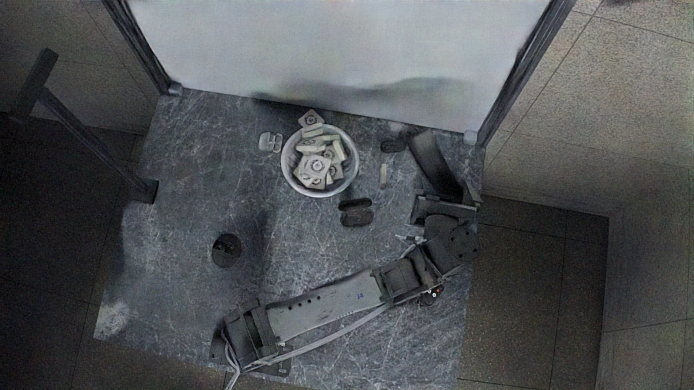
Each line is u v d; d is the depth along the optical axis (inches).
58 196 83.50
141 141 86.65
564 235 83.81
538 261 82.50
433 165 38.71
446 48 40.60
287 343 47.48
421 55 42.17
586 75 48.58
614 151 62.23
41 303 78.28
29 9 52.97
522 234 83.71
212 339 47.33
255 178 52.28
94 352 76.49
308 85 50.27
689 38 39.68
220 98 54.68
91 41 58.52
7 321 77.12
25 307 77.95
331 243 50.63
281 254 50.20
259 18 40.88
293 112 54.39
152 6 41.13
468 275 50.05
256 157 52.90
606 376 74.05
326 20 39.80
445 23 37.61
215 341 47.29
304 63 46.49
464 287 49.72
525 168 72.44
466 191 38.91
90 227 82.18
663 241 65.89
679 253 61.31
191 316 48.27
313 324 31.60
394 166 52.99
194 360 47.11
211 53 47.26
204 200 51.50
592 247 83.34
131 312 48.15
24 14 54.11
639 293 69.80
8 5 52.50
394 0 36.16
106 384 75.16
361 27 39.94
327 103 53.22
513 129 62.22
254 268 49.75
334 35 41.58
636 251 73.17
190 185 51.90
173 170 52.31
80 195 83.67
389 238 50.90
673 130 54.34
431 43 40.34
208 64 49.33
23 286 78.92
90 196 83.67
